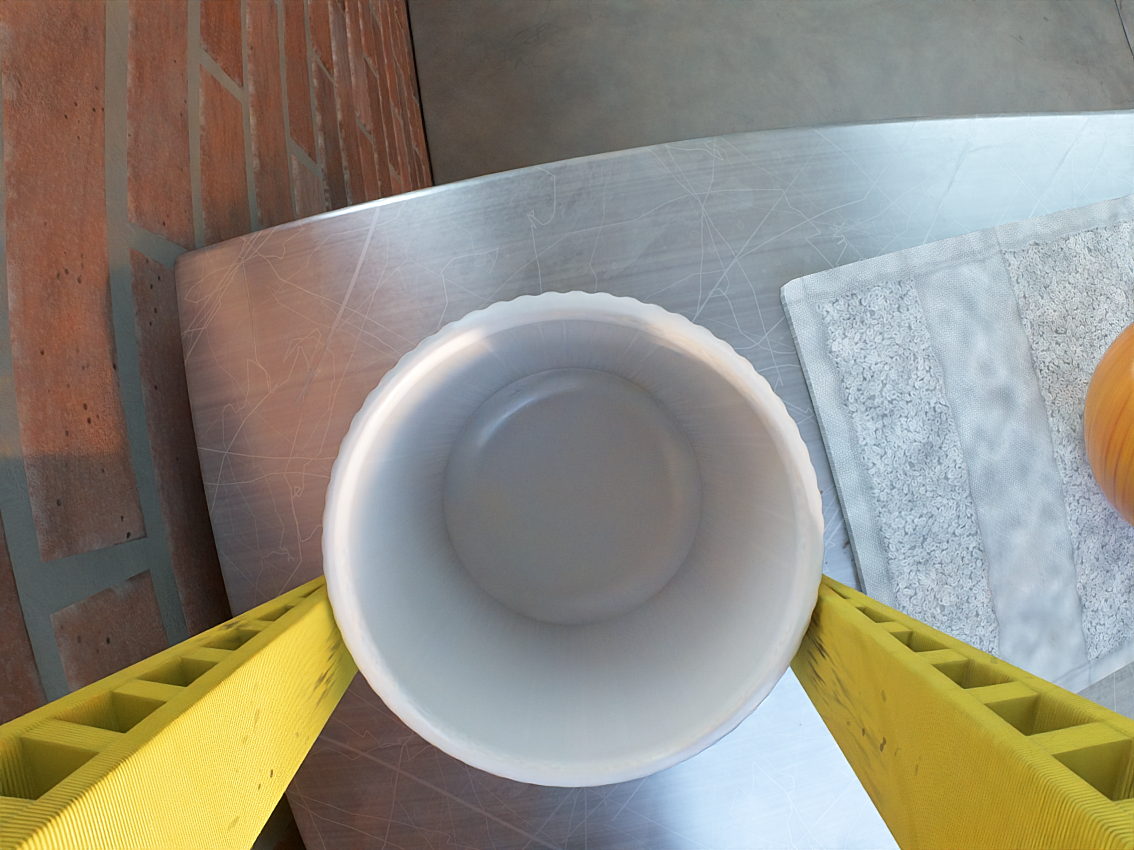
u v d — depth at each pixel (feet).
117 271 0.701
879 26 3.685
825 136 0.668
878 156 0.669
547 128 3.634
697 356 0.315
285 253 0.655
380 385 0.305
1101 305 0.656
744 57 3.663
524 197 0.661
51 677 0.475
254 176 1.174
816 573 0.307
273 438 0.652
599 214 0.662
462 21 3.635
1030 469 0.653
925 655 0.232
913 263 0.654
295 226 0.657
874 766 0.238
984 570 0.648
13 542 0.469
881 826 0.658
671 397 0.492
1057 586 0.652
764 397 0.308
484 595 0.543
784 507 0.332
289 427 0.653
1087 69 3.716
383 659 0.310
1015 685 0.195
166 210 0.827
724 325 0.663
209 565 0.806
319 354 0.655
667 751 0.306
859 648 0.265
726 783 0.656
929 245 0.654
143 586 0.648
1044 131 0.674
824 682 0.303
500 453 0.581
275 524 0.651
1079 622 0.651
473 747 0.305
